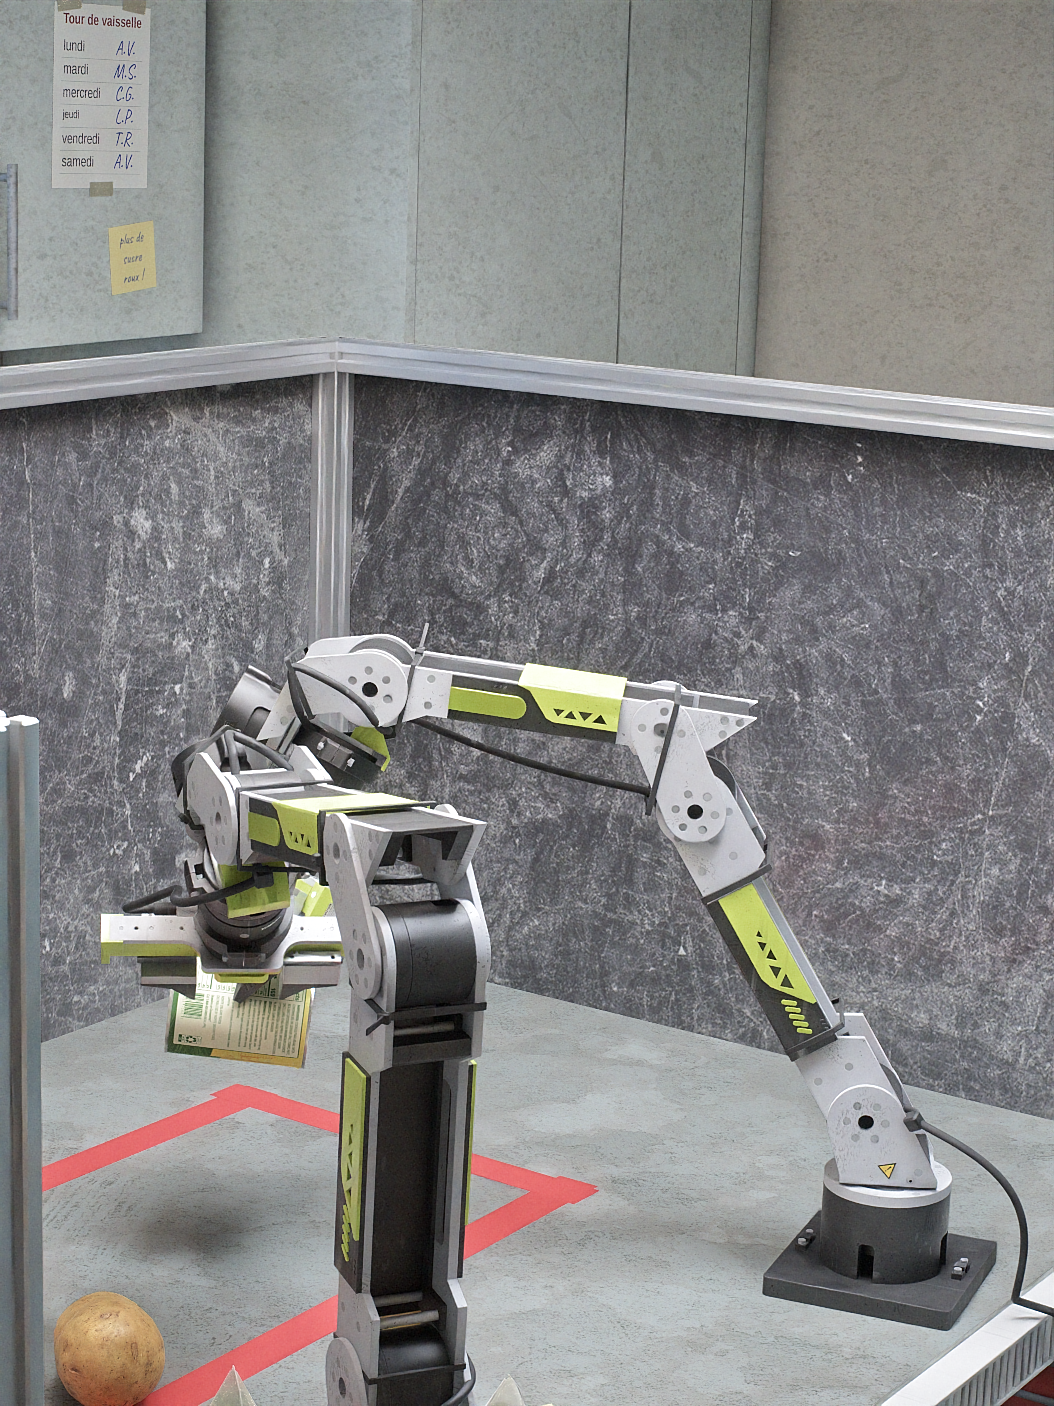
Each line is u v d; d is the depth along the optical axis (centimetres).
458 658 209.8
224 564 270.8
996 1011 249.4
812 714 255.2
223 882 181.5
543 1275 213.0
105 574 257.3
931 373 357.6
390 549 279.1
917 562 246.9
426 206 307.5
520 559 270.6
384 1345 163.6
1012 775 245.0
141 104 307.0
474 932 157.1
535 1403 192.5
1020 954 247.3
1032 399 350.5
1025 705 243.3
